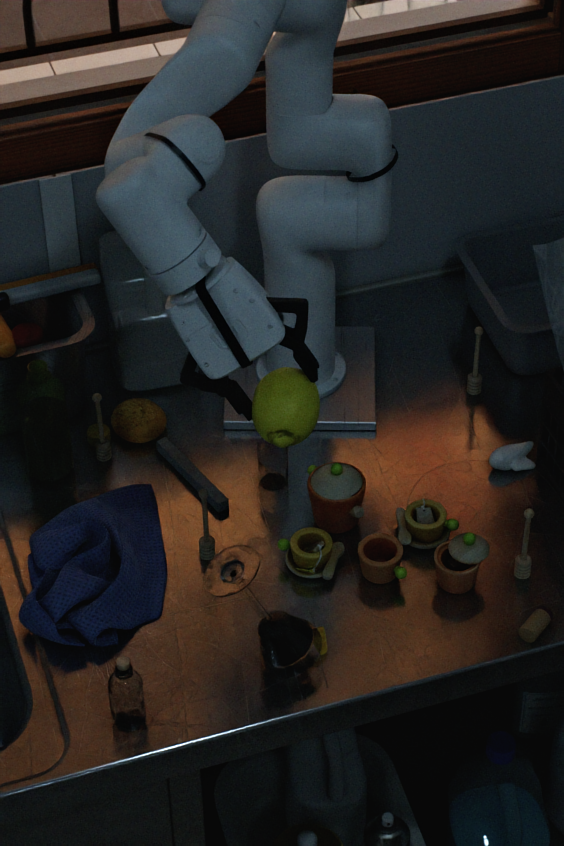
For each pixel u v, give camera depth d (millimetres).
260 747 2071
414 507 2256
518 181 2626
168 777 2052
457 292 2646
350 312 2615
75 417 2453
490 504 2309
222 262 1883
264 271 2369
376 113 2220
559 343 2462
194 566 2237
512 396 2468
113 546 2218
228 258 1896
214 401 2473
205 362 1908
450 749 2865
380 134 2219
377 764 2750
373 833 2500
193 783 2099
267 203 2277
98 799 2067
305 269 2322
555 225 2607
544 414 2305
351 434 2416
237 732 2043
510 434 2409
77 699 2081
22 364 2347
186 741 2032
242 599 2194
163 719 2056
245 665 2115
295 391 1912
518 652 2121
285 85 2197
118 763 2011
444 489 2332
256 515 2303
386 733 2892
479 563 2169
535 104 2546
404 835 2503
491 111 2529
